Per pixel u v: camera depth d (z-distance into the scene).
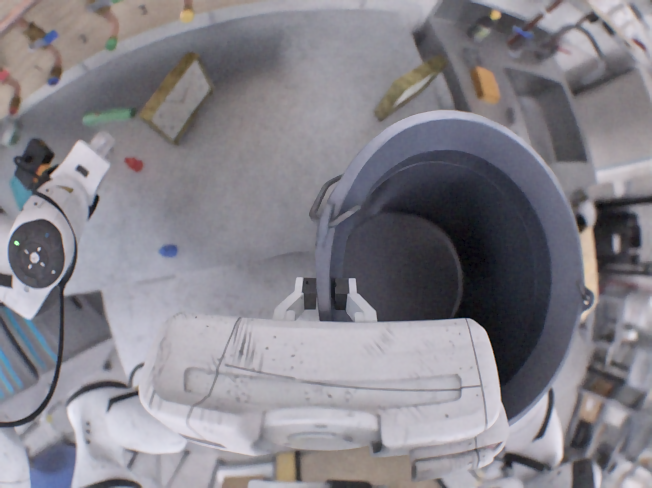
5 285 0.155
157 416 0.096
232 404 0.110
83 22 0.249
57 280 0.188
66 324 0.962
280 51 0.545
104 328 1.211
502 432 0.098
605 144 0.708
